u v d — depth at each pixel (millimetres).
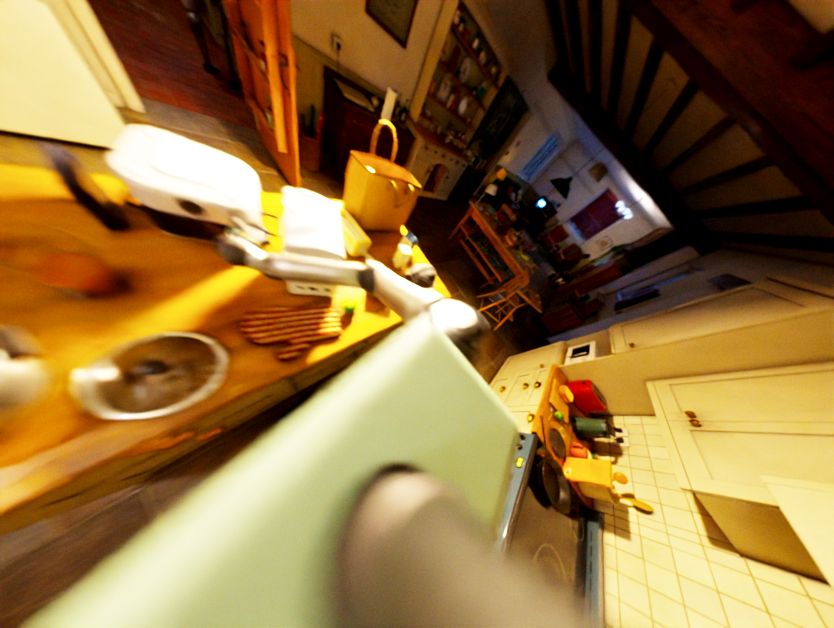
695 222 3094
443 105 2717
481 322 267
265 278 699
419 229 3157
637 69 1976
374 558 58
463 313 280
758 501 655
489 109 3251
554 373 1626
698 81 1177
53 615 660
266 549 75
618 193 6225
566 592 797
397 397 131
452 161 3426
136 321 485
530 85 3534
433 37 2163
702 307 1292
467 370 181
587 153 6336
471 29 2299
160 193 467
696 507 904
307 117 2160
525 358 2326
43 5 883
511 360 2549
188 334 519
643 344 1302
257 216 636
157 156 490
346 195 968
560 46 2862
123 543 776
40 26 911
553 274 6141
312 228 567
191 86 1938
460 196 4607
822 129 940
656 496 1014
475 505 128
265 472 86
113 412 406
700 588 728
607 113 2974
